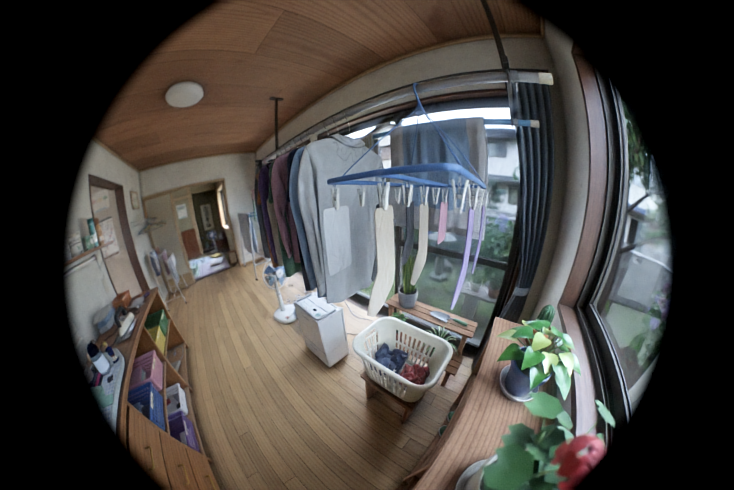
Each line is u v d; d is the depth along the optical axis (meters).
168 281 2.200
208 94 0.777
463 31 0.436
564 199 0.576
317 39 0.584
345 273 0.851
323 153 0.603
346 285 0.878
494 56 0.474
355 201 0.778
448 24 0.412
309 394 1.076
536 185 0.631
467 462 0.206
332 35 0.566
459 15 0.319
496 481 0.074
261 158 2.796
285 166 0.782
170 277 2.222
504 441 0.131
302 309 1.237
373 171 0.347
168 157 1.543
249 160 2.898
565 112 0.376
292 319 1.823
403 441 0.760
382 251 0.442
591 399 0.147
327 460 0.654
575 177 0.424
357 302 2.163
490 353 0.471
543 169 0.581
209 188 4.210
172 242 2.166
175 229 2.168
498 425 0.262
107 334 0.366
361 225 0.871
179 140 1.272
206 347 1.343
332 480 0.543
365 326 1.770
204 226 4.845
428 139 0.787
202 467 0.334
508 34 0.318
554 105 0.417
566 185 0.539
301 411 0.945
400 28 0.512
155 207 1.770
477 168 0.683
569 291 0.446
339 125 1.403
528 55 0.342
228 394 0.953
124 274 1.128
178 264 2.324
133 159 0.947
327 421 0.894
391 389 0.806
